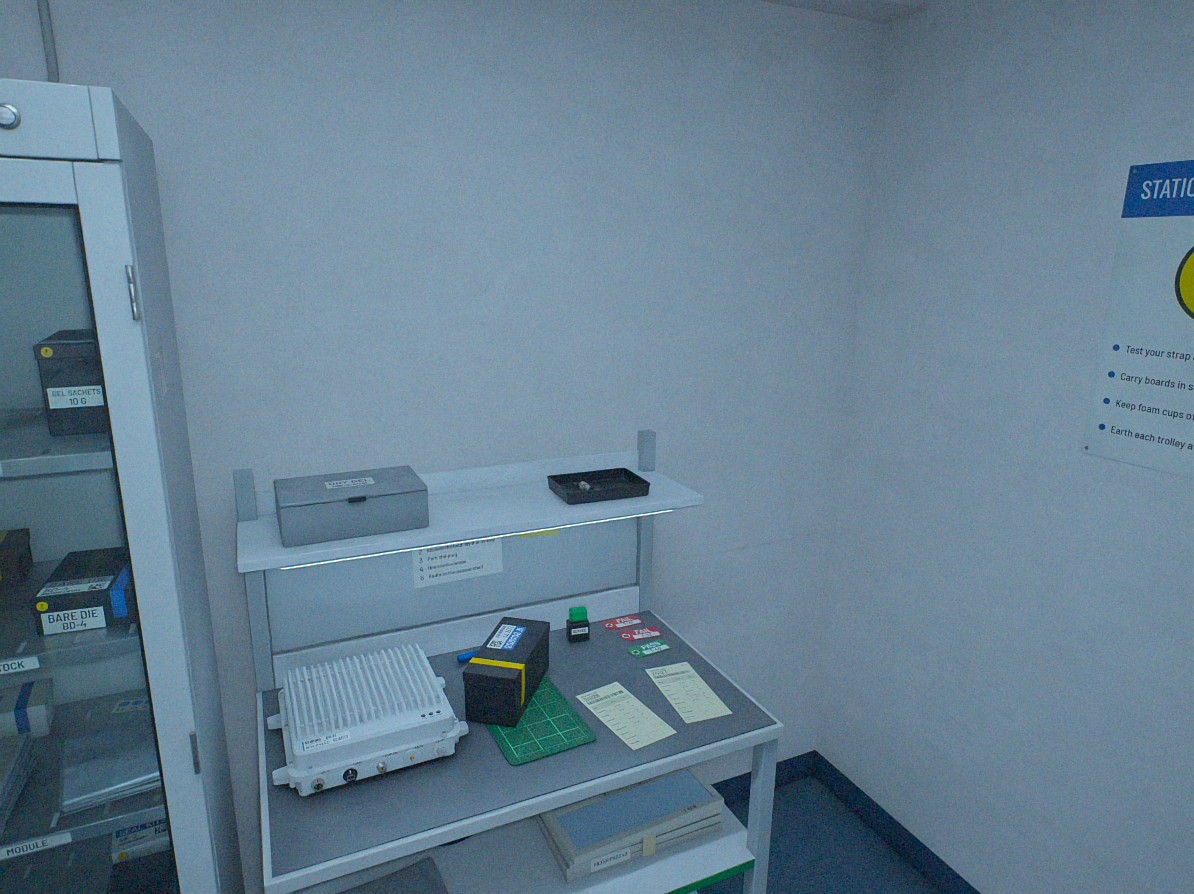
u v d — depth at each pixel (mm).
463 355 1732
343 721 1353
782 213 2014
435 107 1586
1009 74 1708
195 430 1531
